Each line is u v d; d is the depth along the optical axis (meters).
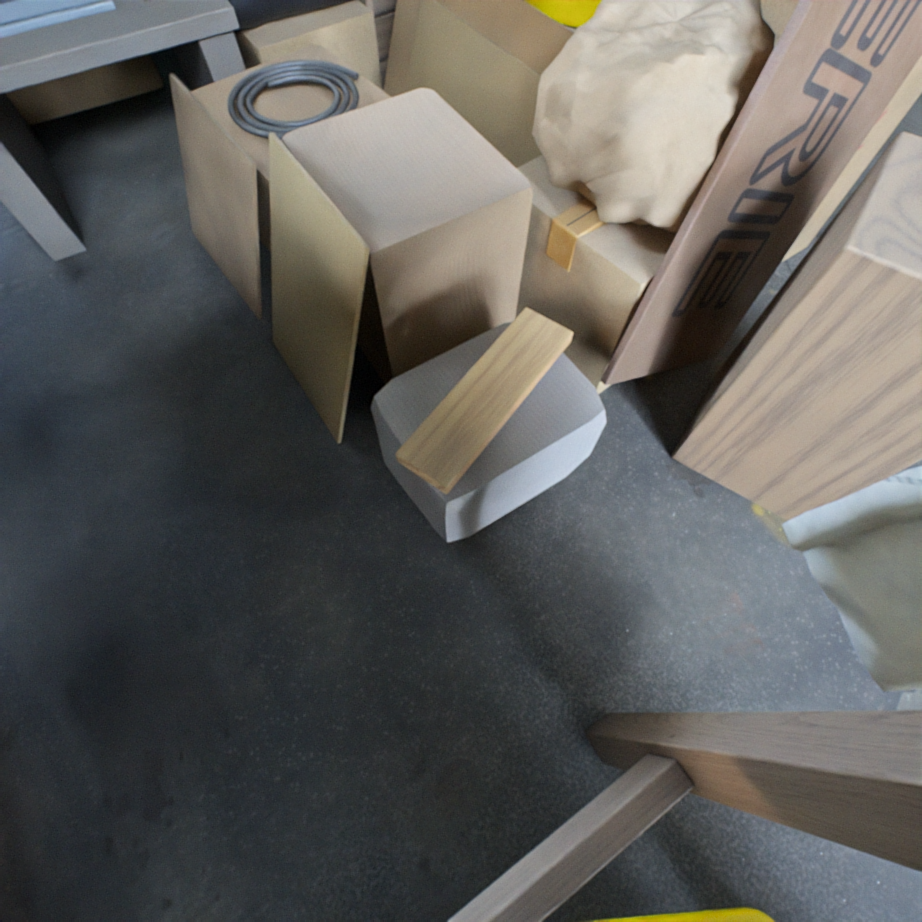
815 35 0.468
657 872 0.556
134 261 0.970
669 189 0.551
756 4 0.505
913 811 0.175
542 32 0.737
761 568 0.709
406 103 0.697
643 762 0.402
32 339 0.884
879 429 0.542
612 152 0.531
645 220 0.601
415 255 0.607
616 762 0.537
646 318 0.638
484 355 0.612
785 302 0.570
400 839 0.567
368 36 1.051
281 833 0.569
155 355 0.869
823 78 0.519
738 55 0.493
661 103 0.486
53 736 0.611
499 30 0.789
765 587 0.697
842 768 0.201
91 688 0.635
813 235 0.963
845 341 0.491
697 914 0.423
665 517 0.742
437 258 0.654
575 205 0.676
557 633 0.668
